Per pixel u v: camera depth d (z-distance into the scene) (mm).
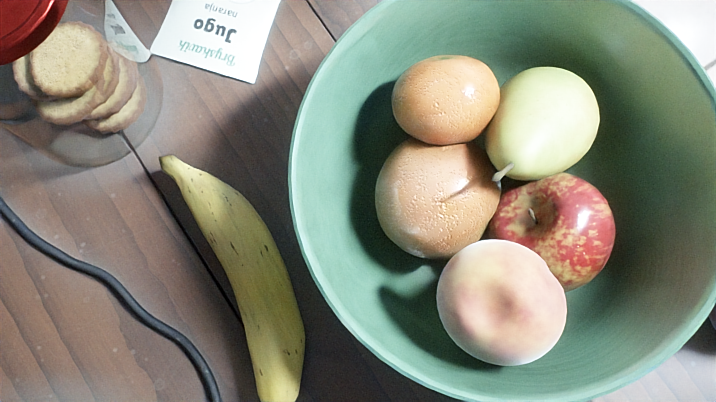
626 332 416
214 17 522
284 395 451
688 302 399
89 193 504
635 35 431
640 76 443
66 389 479
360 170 479
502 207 440
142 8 530
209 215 468
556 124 412
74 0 532
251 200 503
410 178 426
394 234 441
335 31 526
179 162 486
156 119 514
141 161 510
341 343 484
